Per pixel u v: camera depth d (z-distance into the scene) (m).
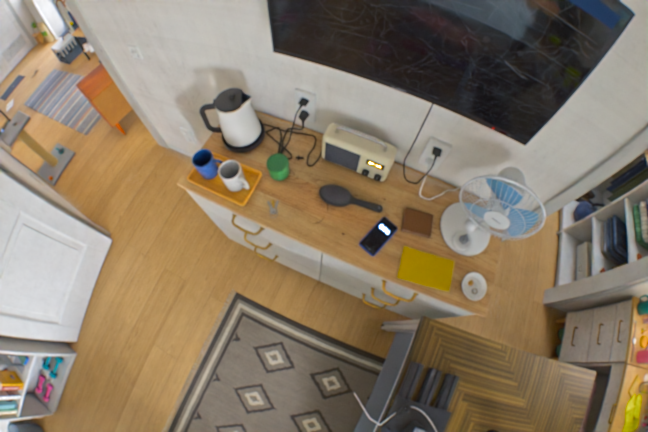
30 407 1.025
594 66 0.370
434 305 1.032
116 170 2.059
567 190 0.781
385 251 0.961
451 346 0.948
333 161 1.062
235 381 1.477
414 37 0.533
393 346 1.388
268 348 1.571
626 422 0.663
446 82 0.593
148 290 1.681
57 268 1.307
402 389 0.861
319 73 0.889
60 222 1.300
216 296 1.694
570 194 0.785
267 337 1.599
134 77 1.381
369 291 1.289
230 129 1.002
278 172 1.002
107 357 1.464
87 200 1.938
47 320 1.222
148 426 1.302
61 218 1.305
